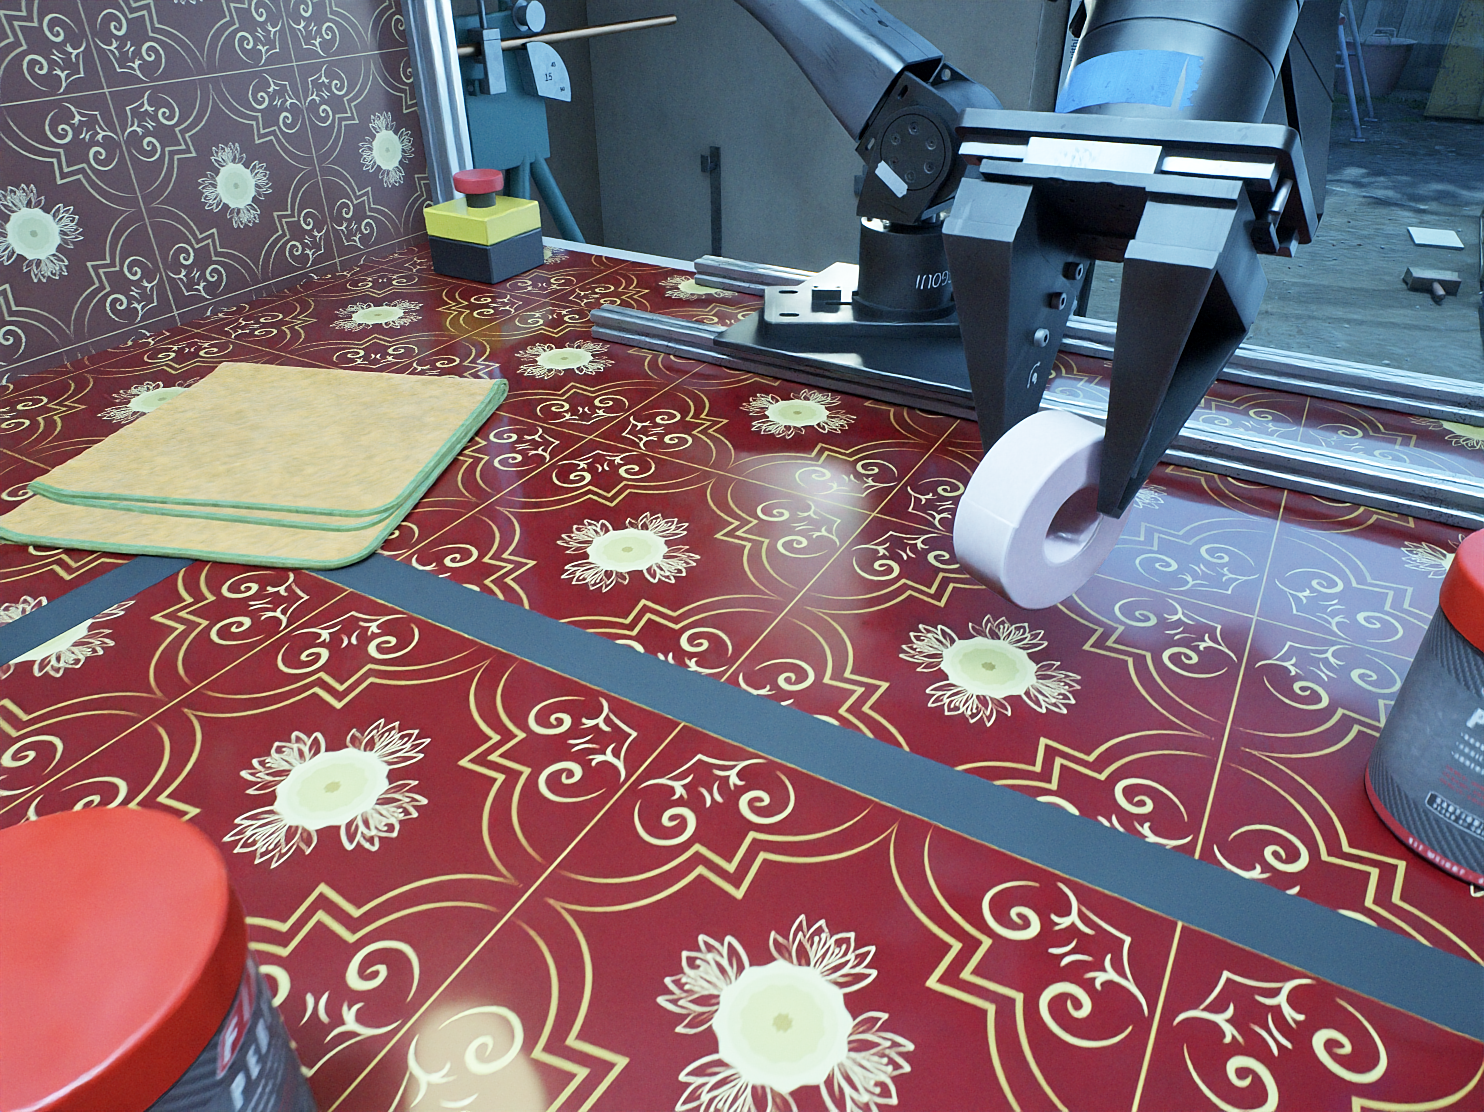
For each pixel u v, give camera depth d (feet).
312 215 2.743
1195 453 1.831
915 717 1.280
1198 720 1.273
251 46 2.471
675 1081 0.885
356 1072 0.893
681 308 2.587
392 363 2.283
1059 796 1.166
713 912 1.033
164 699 1.315
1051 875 1.071
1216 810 1.147
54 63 2.114
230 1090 0.675
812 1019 0.933
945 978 0.969
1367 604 1.482
